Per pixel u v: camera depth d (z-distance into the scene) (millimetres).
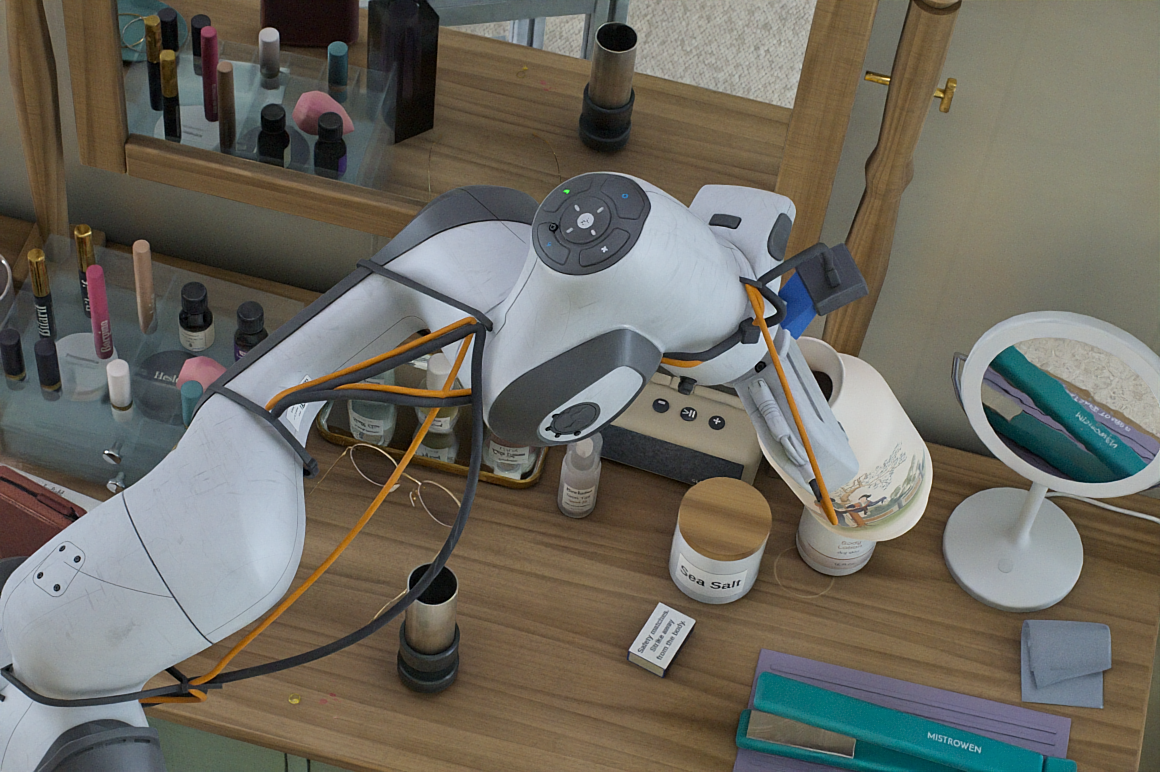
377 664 2150
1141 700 2186
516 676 2154
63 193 2272
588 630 2187
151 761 1538
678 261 1472
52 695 1514
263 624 1525
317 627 2167
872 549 2224
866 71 1901
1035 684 2185
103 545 1485
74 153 2341
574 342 1484
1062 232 2095
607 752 2118
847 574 2235
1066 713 2173
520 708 2136
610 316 1477
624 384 1507
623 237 1447
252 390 1537
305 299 2372
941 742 2079
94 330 2157
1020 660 2202
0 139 2351
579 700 2145
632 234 1448
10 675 1535
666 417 2234
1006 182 2063
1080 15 1892
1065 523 2276
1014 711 2168
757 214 1583
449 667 2124
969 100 1997
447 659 2092
